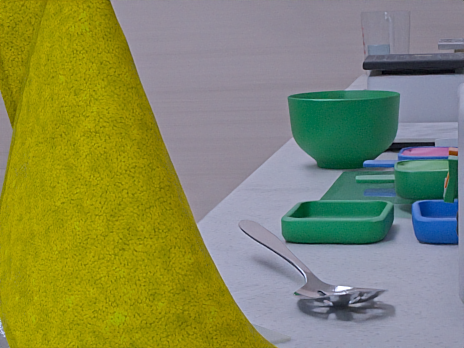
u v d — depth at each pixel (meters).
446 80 1.644
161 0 3.407
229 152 3.450
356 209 1.027
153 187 0.440
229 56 3.396
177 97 3.453
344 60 3.326
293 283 0.833
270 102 3.396
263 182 1.286
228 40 3.387
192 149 3.473
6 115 3.578
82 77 0.447
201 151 3.468
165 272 0.435
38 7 0.471
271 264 0.895
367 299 0.744
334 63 3.334
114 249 0.437
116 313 0.435
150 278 0.434
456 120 1.652
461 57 1.660
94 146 0.443
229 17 3.374
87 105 0.445
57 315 0.447
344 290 0.792
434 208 1.011
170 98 3.458
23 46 0.477
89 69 0.447
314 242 0.957
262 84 3.391
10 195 0.489
